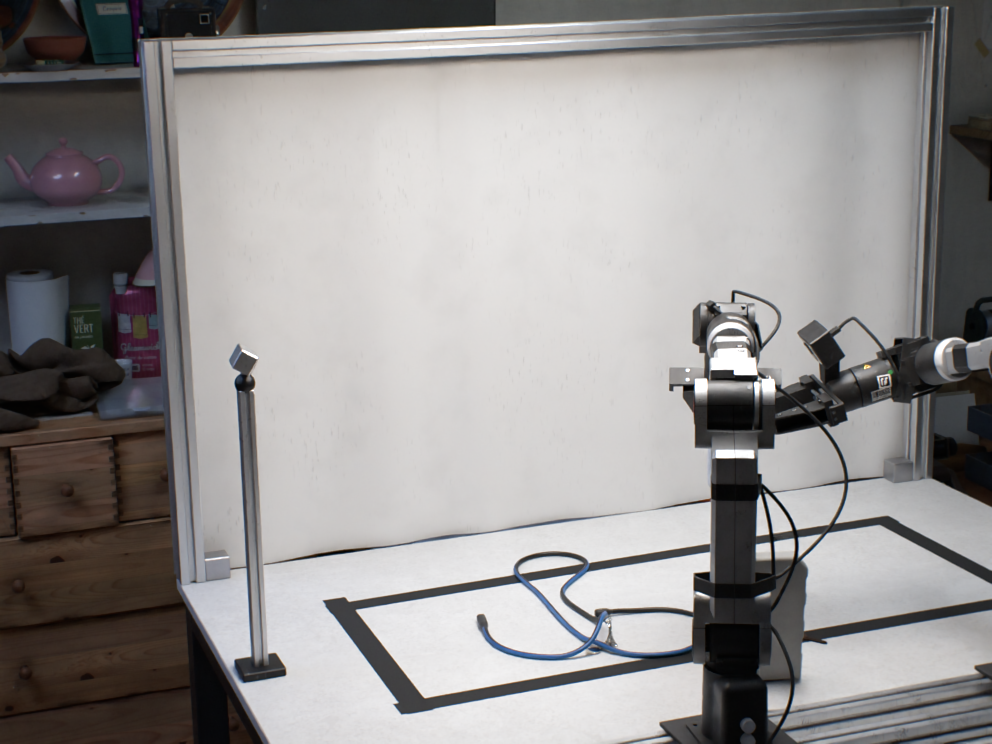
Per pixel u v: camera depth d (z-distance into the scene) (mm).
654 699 2355
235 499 2845
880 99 3096
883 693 2290
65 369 3462
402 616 2653
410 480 2947
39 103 3609
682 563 2848
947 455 3668
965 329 4363
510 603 2695
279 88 2727
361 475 2919
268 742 2259
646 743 2162
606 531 3004
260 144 2734
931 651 2493
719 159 3018
